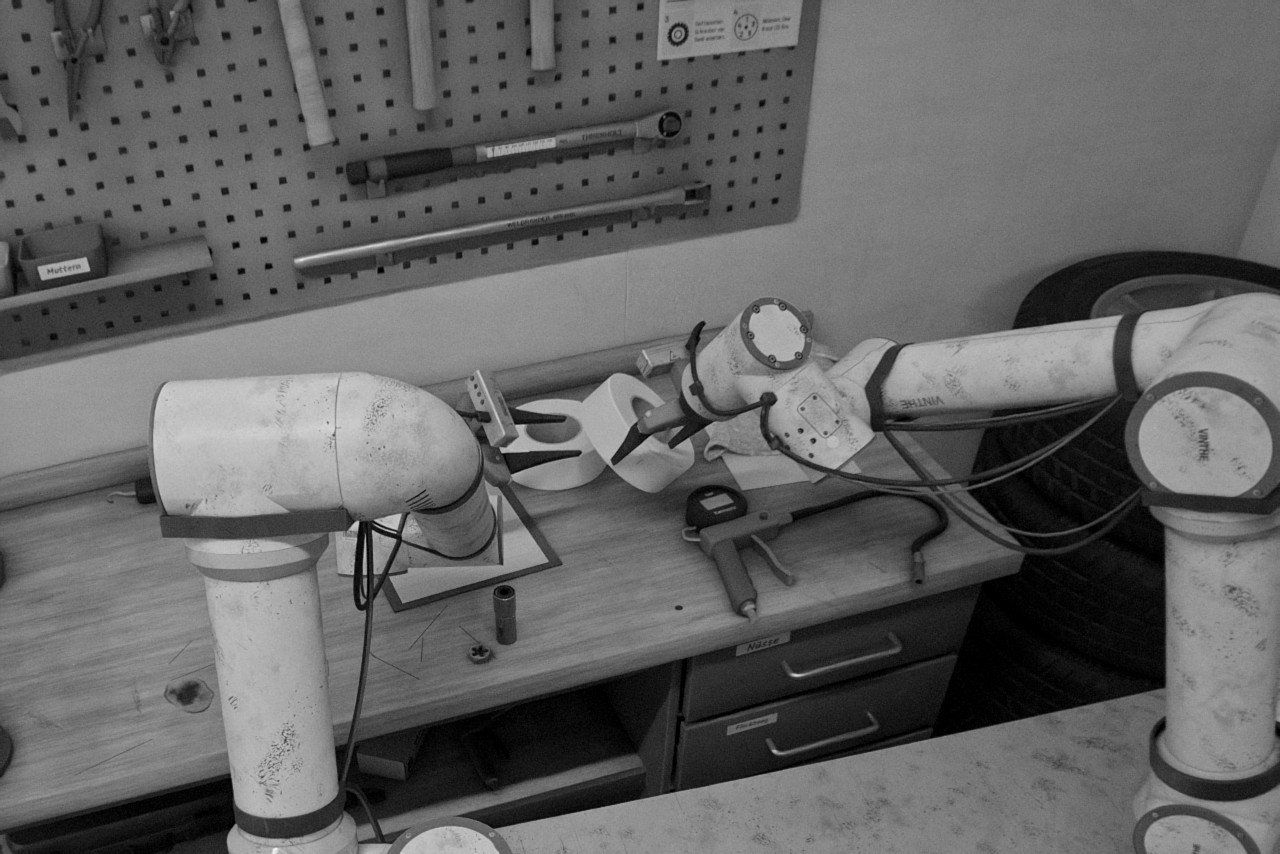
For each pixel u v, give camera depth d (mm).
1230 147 1837
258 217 1483
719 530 1471
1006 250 1866
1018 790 1268
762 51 1507
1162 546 1590
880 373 1140
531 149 1488
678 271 1729
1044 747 1309
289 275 1550
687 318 1792
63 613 1487
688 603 1420
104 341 1540
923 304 1898
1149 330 949
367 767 1716
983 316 1951
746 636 1411
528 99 1471
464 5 1368
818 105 1598
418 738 1728
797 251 1760
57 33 1261
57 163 1364
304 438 828
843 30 1529
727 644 1411
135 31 1287
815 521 1519
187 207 1447
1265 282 1788
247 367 1643
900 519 1511
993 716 2058
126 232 1447
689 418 1283
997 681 1961
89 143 1359
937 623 1533
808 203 1706
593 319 1747
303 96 1328
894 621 1503
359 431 826
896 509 1527
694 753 1579
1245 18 1668
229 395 843
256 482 841
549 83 1464
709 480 1598
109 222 1432
